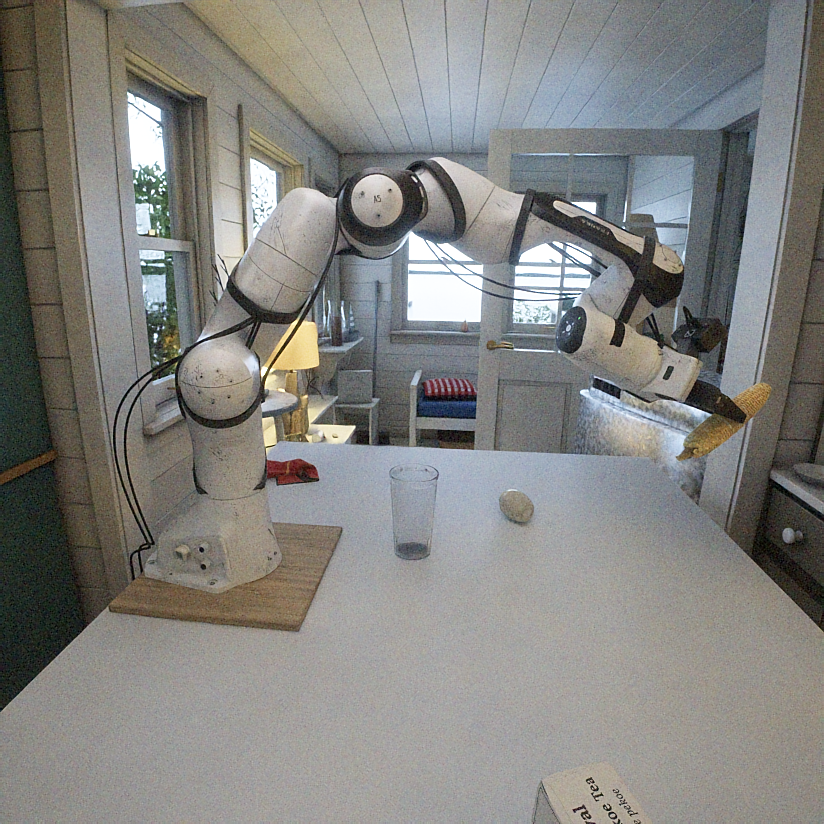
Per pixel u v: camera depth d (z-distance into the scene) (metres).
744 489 1.196
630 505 1.130
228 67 1.929
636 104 2.493
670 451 1.589
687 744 0.534
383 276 3.990
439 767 0.512
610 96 2.400
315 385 3.379
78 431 1.346
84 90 1.154
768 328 1.098
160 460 1.621
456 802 0.475
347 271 4.006
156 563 0.830
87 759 0.501
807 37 0.944
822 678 0.619
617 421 1.817
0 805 0.443
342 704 0.590
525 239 0.722
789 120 1.009
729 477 1.232
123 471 1.400
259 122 2.228
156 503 1.605
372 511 1.087
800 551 1.061
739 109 2.078
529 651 0.682
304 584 0.803
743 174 2.311
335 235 0.674
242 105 2.043
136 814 0.449
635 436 1.728
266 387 2.543
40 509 1.323
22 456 1.258
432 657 0.670
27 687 0.588
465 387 3.694
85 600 1.499
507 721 0.569
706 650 0.679
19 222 1.210
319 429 2.575
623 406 1.828
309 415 2.822
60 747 0.512
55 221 1.183
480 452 1.459
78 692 0.587
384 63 2.095
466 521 1.049
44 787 0.467
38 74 1.112
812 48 0.941
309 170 3.061
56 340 1.283
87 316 1.238
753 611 0.759
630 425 1.750
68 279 1.218
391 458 1.400
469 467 1.344
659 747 0.532
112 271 1.314
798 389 1.139
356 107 2.688
